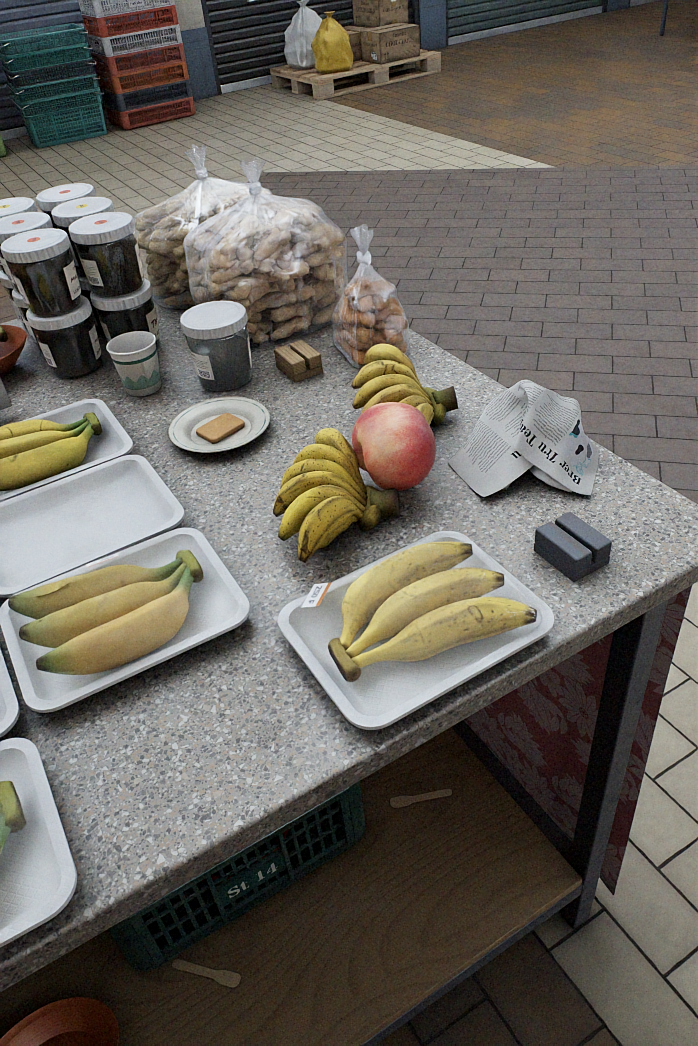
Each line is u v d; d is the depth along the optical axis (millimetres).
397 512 788
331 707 627
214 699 643
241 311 998
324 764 587
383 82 6387
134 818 566
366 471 822
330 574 746
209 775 588
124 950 1070
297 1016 1057
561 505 795
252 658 673
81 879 534
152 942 1072
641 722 1010
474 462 839
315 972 1097
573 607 687
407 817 1264
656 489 801
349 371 1046
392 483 780
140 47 5713
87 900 523
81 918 515
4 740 605
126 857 544
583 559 697
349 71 6230
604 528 763
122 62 6035
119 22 5562
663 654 911
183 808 569
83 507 856
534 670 656
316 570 752
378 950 1112
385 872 1198
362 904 1164
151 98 5926
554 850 1201
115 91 5781
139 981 1108
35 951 504
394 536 780
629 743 969
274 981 1093
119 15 5533
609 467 836
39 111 5609
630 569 717
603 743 970
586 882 1176
